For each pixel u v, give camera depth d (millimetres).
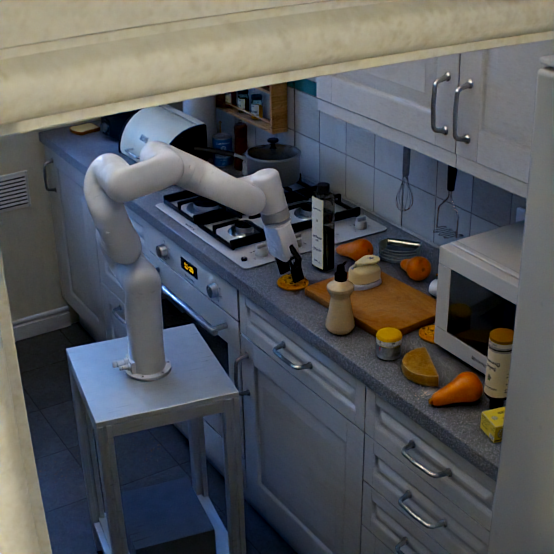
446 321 2299
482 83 2105
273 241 2613
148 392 2527
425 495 2219
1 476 340
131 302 2487
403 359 2272
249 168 3226
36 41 288
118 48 309
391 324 2432
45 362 4108
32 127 315
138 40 314
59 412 3767
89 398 2503
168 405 2472
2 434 335
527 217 1603
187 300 3098
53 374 4020
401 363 2307
